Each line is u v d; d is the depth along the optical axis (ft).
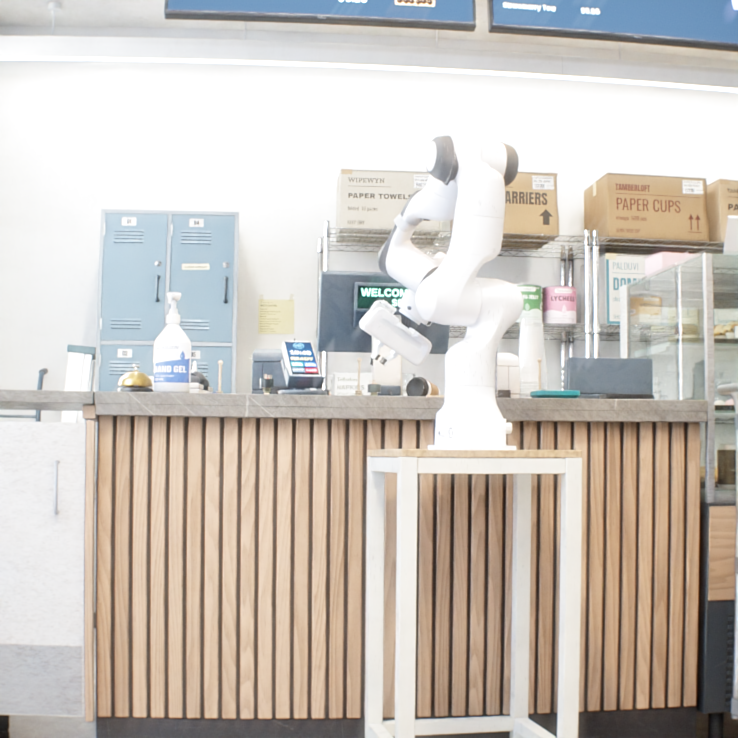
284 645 9.426
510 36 19.369
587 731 9.671
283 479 9.532
